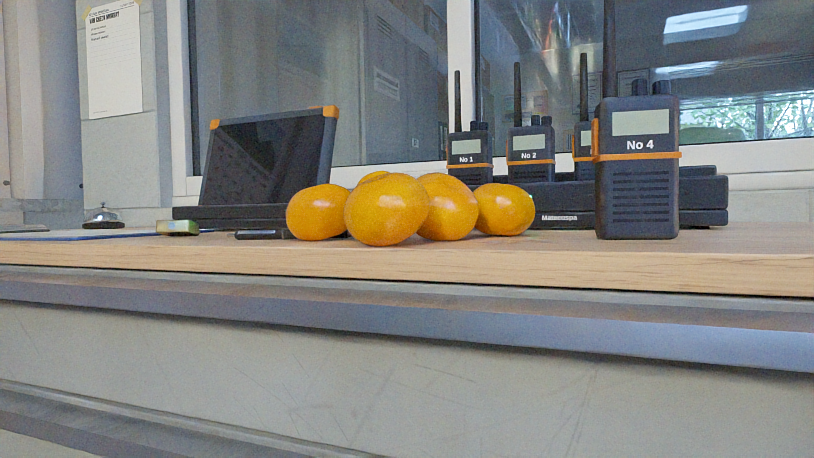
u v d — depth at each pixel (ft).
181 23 4.203
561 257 0.977
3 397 1.712
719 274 0.871
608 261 0.943
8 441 1.782
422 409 1.118
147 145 4.220
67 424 1.493
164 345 1.443
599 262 0.949
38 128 4.255
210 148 2.875
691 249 0.952
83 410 1.575
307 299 1.120
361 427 1.185
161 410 1.460
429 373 1.108
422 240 1.423
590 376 0.970
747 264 0.853
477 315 0.955
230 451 1.291
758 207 2.490
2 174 4.100
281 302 1.142
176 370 1.427
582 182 1.903
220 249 1.333
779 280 0.836
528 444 1.025
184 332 1.408
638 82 1.297
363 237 1.173
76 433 1.463
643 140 1.247
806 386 0.832
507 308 0.959
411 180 1.197
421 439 1.122
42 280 1.540
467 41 3.195
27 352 1.715
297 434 1.262
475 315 0.956
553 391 1.000
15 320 1.736
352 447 1.197
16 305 1.730
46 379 1.677
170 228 1.932
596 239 1.318
